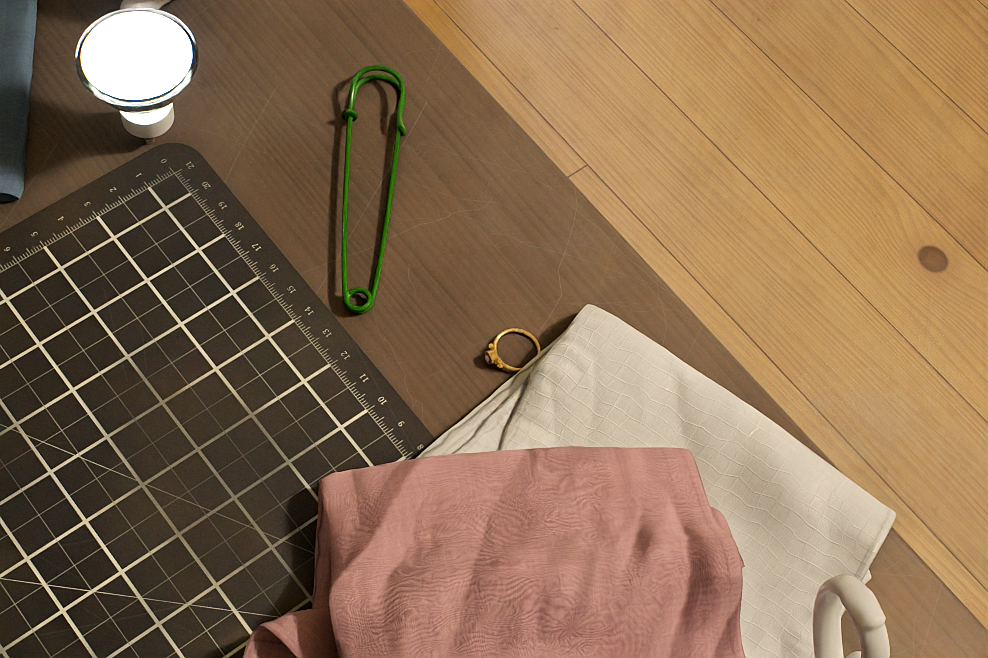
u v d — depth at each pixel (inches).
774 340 64.62
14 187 27.43
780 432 25.93
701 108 69.75
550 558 23.74
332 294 27.19
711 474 25.64
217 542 24.88
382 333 26.91
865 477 62.08
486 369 26.74
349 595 23.32
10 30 28.90
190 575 24.60
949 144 69.81
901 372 64.36
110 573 24.53
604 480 24.91
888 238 67.30
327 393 26.20
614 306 27.48
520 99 69.27
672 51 71.09
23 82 28.39
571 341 26.40
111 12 29.61
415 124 28.94
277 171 28.26
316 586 24.46
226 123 28.65
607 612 23.49
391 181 28.16
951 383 64.29
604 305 27.47
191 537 24.89
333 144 28.61
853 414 63.32
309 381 26.28
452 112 29.12
